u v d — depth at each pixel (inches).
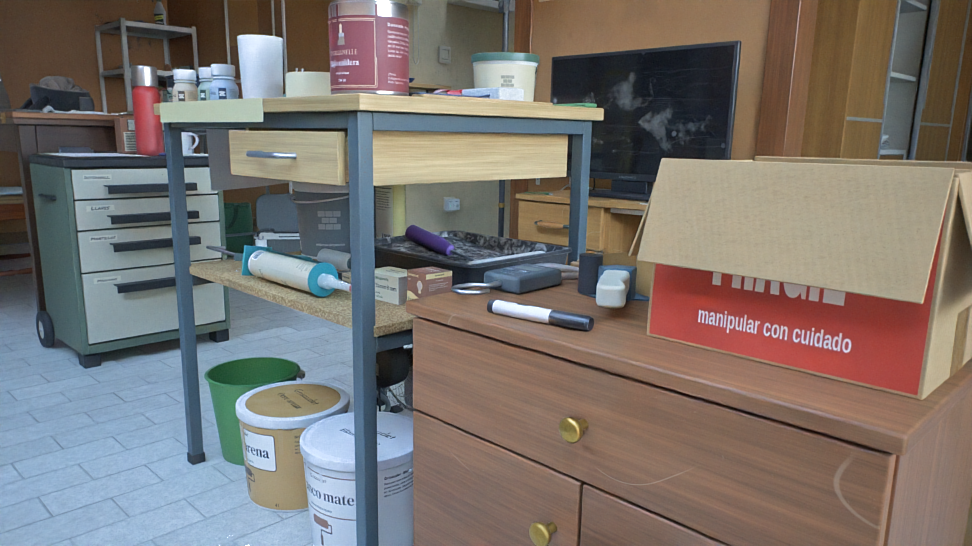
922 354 22.93
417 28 143.42
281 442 51.00
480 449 33.77
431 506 37.12
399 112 39.38
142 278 86.05
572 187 51.96
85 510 52.66
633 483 27.65
